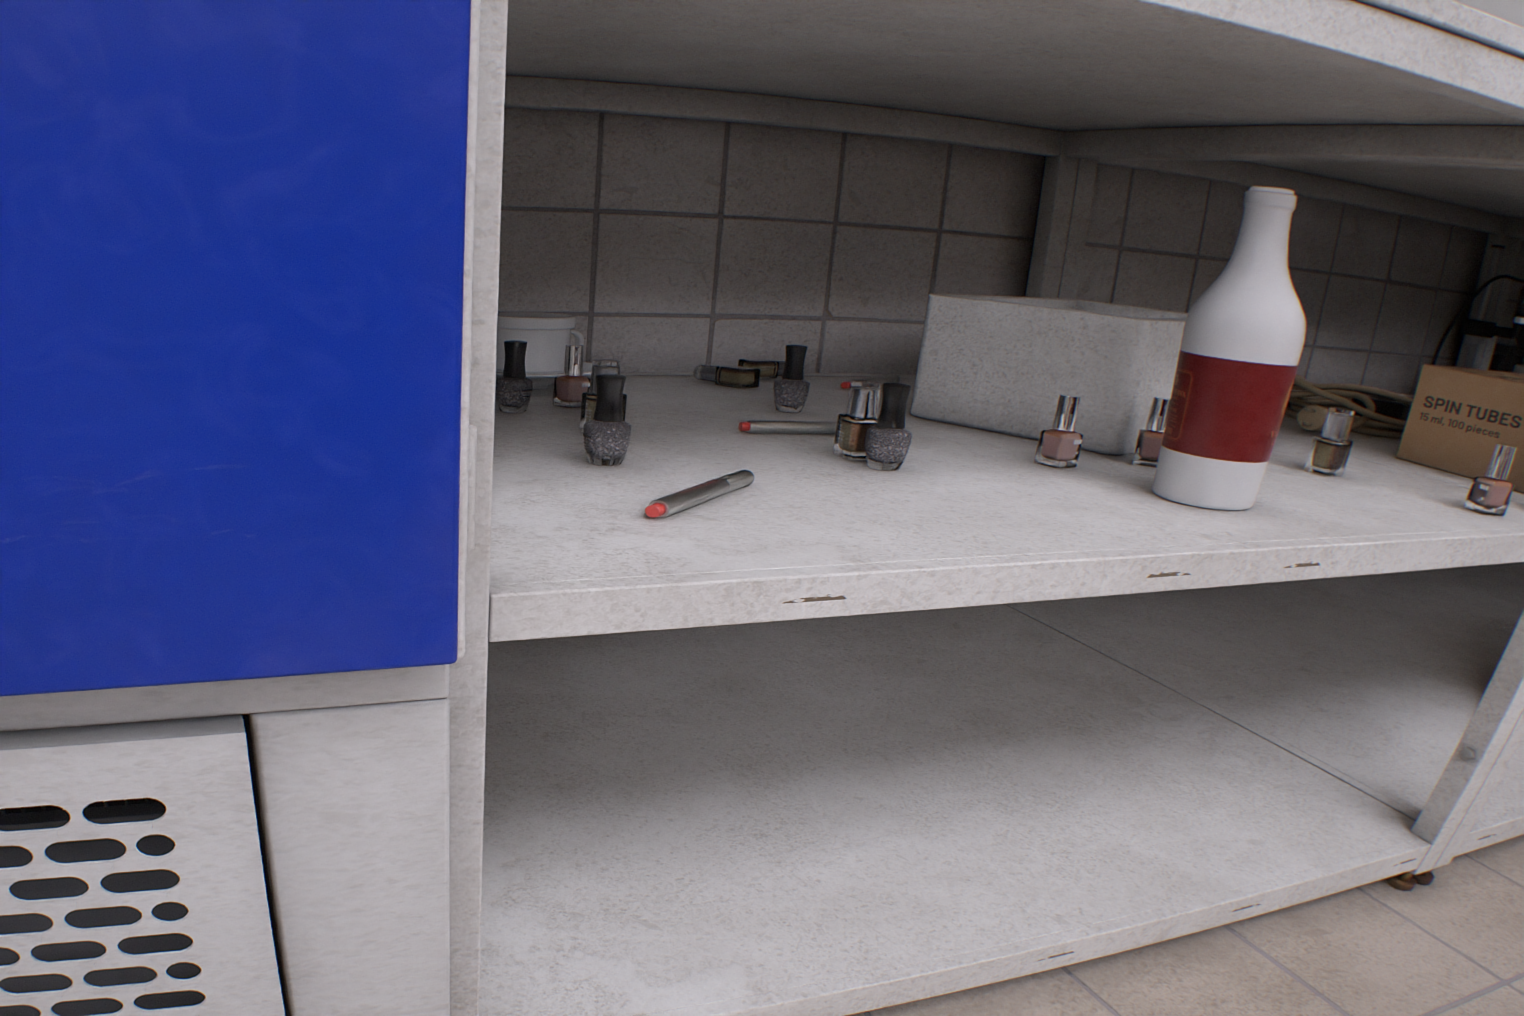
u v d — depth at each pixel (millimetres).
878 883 887
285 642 402
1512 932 872
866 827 974
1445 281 1608
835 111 1191
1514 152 747
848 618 1502
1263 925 914
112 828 444
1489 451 907
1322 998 808
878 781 1058
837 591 576
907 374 1413
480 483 497
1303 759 1100
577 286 1274
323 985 530
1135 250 1432
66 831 439
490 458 492
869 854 930
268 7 297
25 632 374
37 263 318
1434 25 495
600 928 827
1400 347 1649
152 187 315
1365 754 1104
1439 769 1065
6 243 312
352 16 304
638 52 920
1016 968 801
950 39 756
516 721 1176
